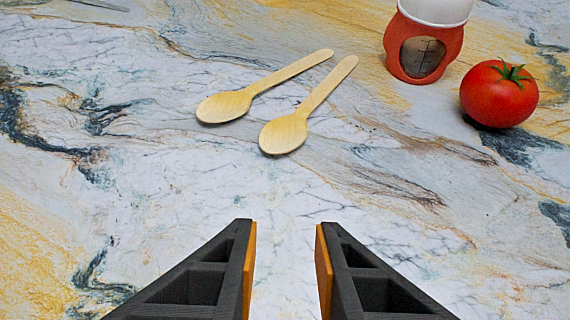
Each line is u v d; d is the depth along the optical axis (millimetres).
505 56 447
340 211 308
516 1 525
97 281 265
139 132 348
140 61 408
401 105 388
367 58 432
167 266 274
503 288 276
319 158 341
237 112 364
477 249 294
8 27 432
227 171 327
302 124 357
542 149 361
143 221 294
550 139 369
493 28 482
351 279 78
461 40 388
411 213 311
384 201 316
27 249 276
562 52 458
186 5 478
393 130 366
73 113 358
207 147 342
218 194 312
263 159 337
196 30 447
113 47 420
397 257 287
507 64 360
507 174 340
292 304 262
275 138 348
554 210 320
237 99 375
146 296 69
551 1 530
